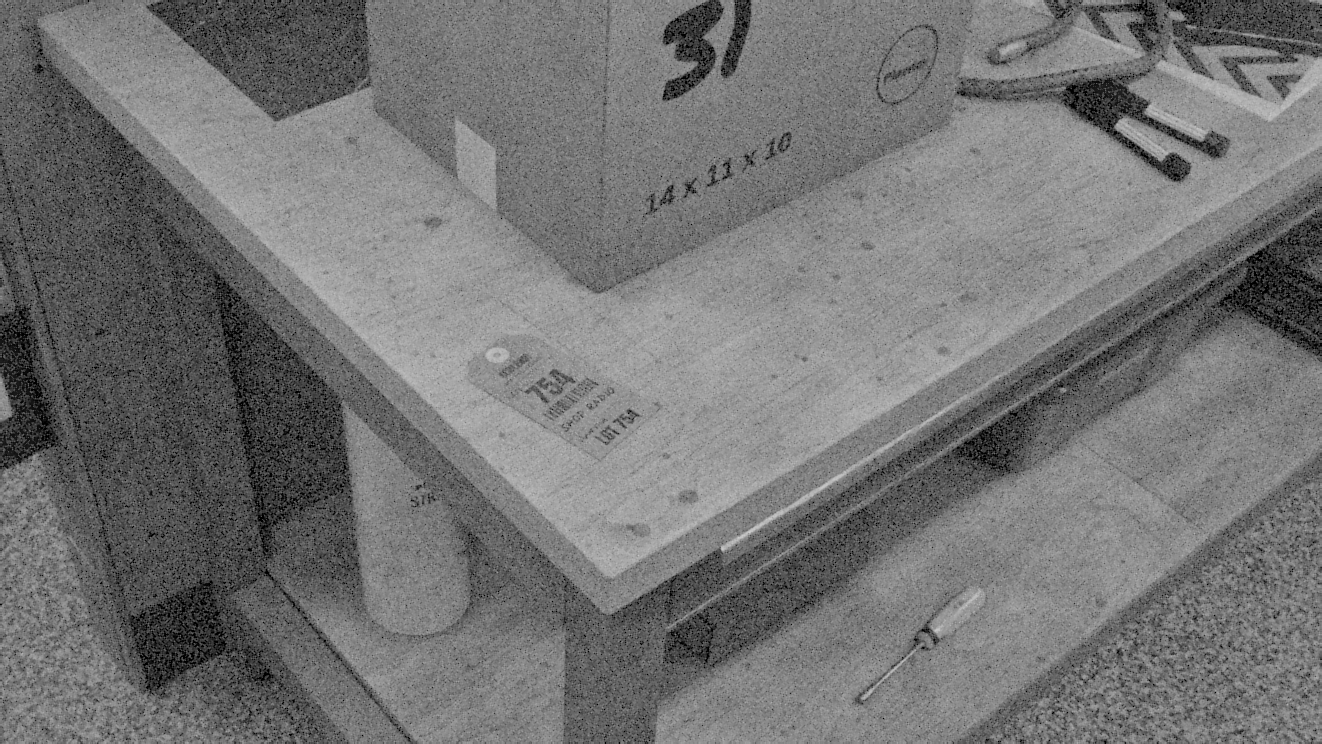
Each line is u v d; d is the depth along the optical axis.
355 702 1.671
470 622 1.735
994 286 1.104
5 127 1.337
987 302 1.090
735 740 1.642
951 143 1.232
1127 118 1.275
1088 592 1.818
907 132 1.217
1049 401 1.798
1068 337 1.170
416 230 1.112
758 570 1.112
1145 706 1.947
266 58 1.265
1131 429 2.024
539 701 1.663
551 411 0.984
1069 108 1.281
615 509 0.928
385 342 1.024
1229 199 1.201
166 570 1.784
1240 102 1.305
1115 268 1.128
